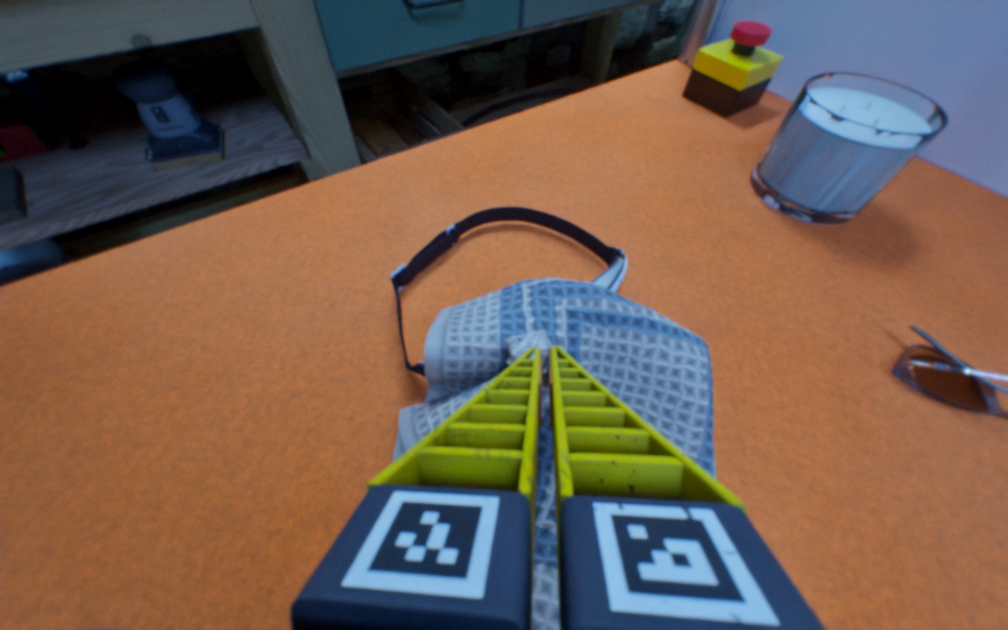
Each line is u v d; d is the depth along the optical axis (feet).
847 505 0.709
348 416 0.781
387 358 0.862
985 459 0.765
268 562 0.634
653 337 0.712
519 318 0.721
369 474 0.718
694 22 1.711
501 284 0.997
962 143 1.303
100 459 0.720
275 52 2.009
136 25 1.676
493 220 1.120
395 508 0.206
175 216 3.682
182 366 0.837
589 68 5.415
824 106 1.085
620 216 1.167
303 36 2.030
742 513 0.198
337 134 2.469
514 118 1.490
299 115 2.272
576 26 5.340
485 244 1.081
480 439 0.305
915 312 0.980
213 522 0.665
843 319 0.960
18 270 3.022
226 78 3.027
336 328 0.904
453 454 0.264
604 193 1.231
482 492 0.217
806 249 1.105
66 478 0.700
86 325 0.891
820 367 0.878
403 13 2.167
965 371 0.791
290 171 4.416
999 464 0.760
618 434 0.291
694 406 0.698
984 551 0.671
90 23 1.600
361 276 1.000
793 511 0.700
